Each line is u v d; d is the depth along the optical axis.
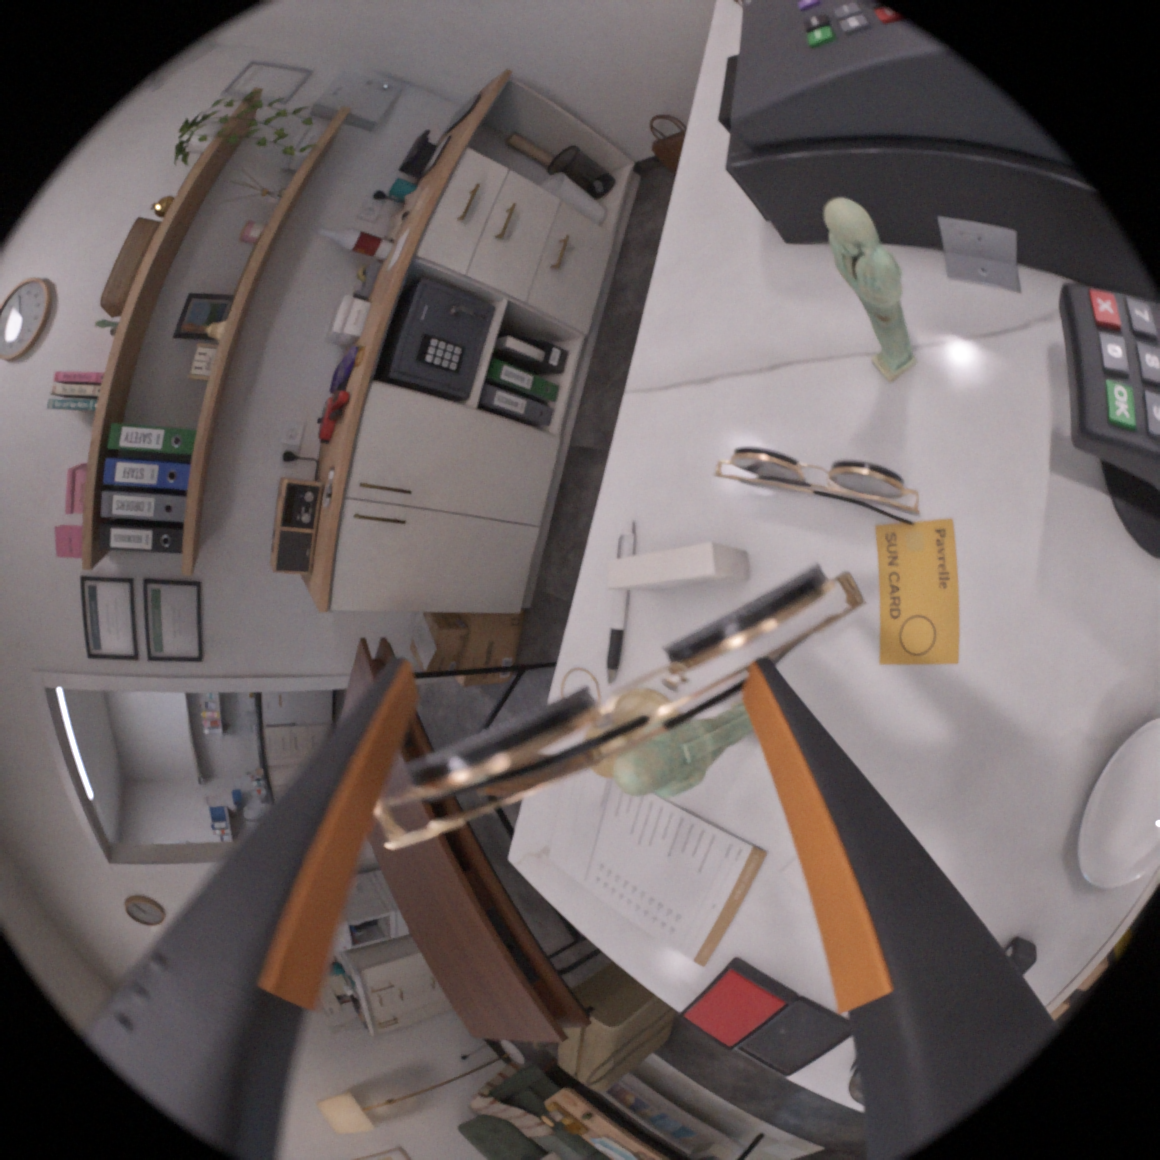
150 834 2.556
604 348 1.626
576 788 0.402
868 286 0.133
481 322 1.315
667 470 0.346
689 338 0.329
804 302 0.252
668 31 0.517
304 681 1.591
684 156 0.315
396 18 0.419
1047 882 0.100
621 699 0.360
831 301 0.236
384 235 1.217
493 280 1.227
